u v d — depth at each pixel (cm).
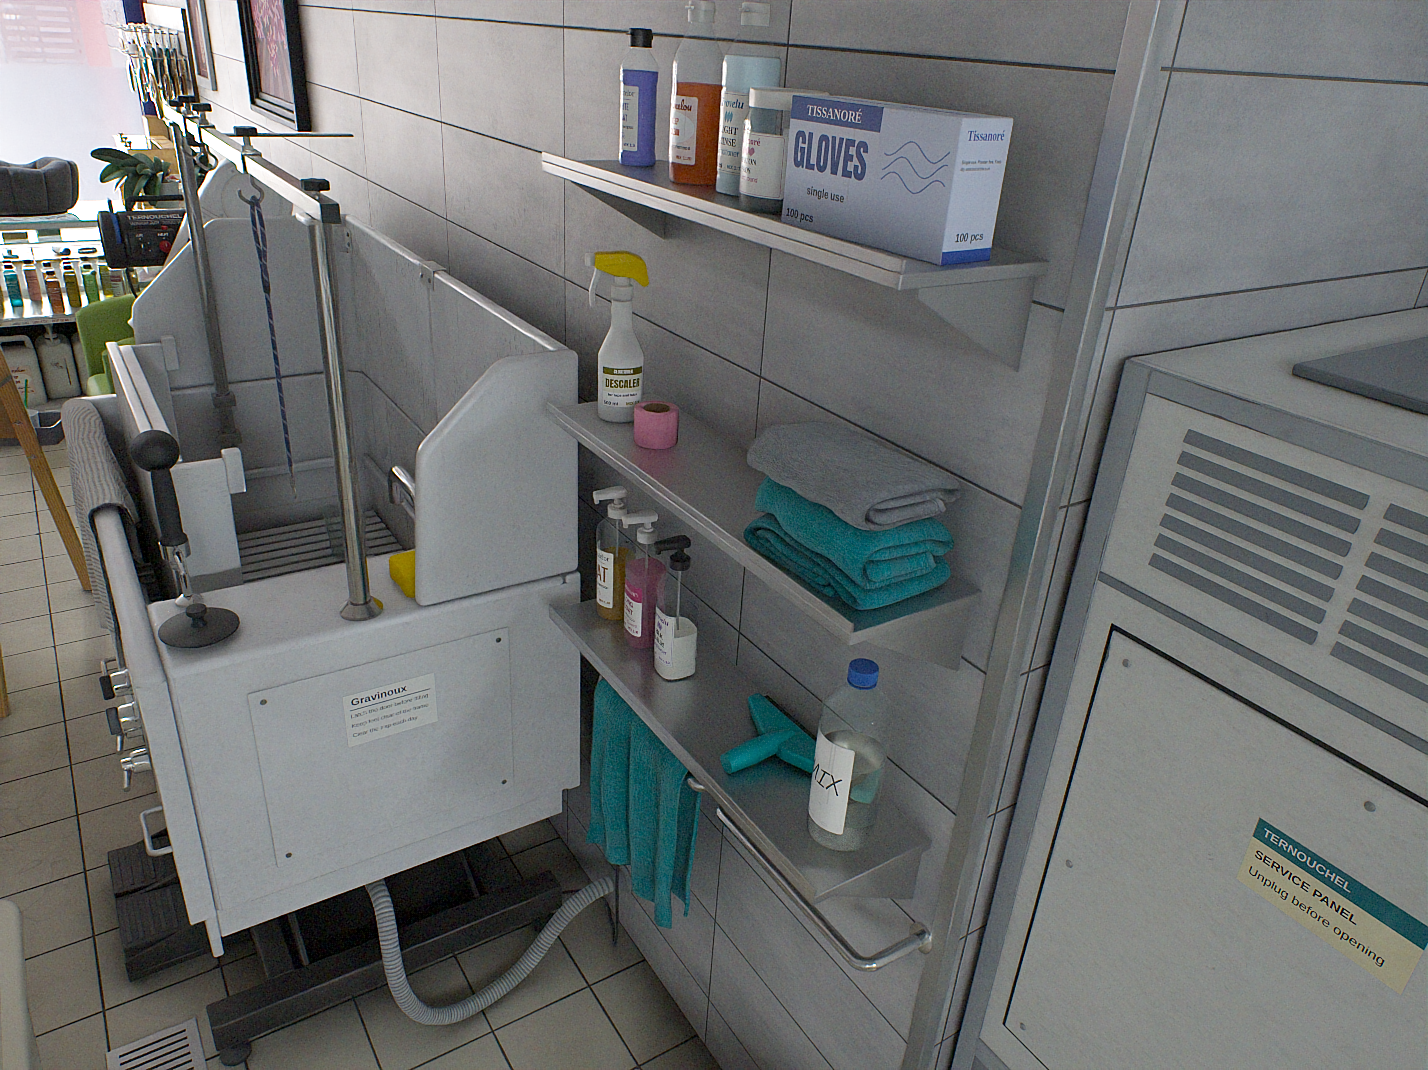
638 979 207.5
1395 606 79.7
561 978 206.6
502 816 195.4
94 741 262.9
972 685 113.4
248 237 244.7
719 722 143.2
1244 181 96.5
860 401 119.9
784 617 142.5
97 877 222.8
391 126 243.6
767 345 133.2
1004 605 106.5
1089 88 86.9
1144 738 102.1
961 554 110.8
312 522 277.1
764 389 135.8
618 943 215.3
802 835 124.0
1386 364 94.2
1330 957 90.0
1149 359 95.3
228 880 165.5
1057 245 92.7
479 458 160.0
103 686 157.2
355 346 268.2
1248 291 104.5
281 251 250.0
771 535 112.4
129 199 270.0
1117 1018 112.5
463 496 161.2
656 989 205.6
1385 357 96.5
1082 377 94.6
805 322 125.6
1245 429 87.5
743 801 128.9
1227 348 100.7
